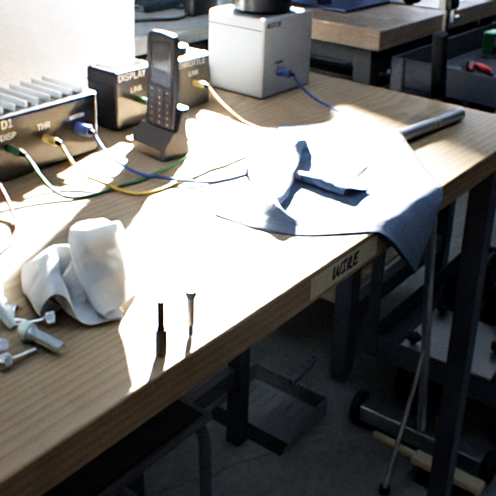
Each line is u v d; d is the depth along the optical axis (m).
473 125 1.372
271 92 1.472
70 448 0.616
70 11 1.326
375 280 2.070
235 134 1.274
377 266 2.055
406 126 1.349
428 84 1.834
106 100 1.255
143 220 0.968
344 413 2.157
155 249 0.900
